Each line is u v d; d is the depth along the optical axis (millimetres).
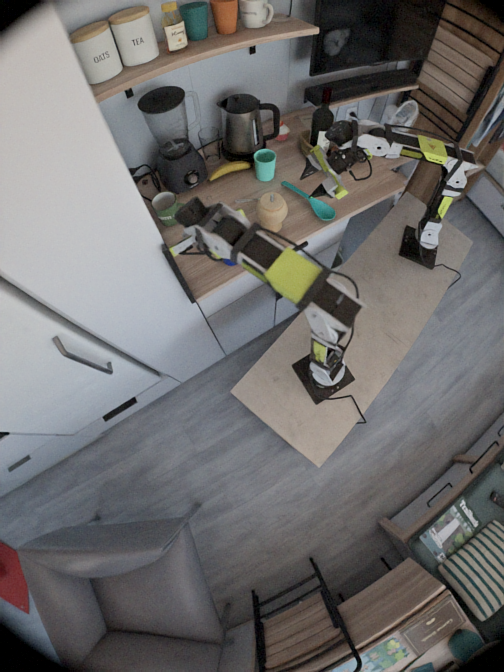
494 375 1756
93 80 578
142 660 761
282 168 1092
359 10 688
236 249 535
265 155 1024
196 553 1184
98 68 549
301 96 1152
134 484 1596
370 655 702
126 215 519
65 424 1147
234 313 1252
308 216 1021
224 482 1607
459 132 1188
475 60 858
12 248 407
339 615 936
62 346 662
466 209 2167
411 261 1070
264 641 963
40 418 954
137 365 1129
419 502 1440
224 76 895
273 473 1621
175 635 950
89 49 490
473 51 831
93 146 364
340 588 1394
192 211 559
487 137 1354
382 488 1578
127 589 998
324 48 806
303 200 1042
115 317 774
